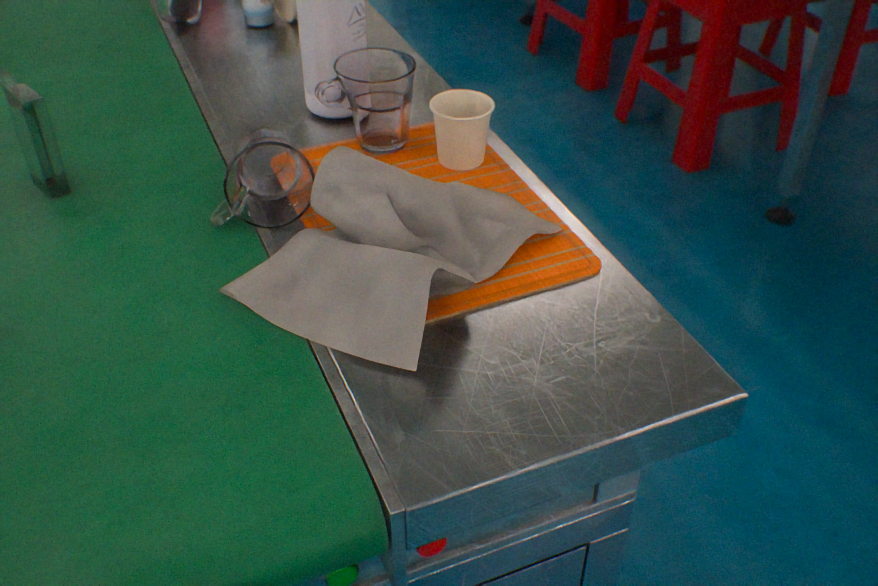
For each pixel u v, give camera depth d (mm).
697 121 2340
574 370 688
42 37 1166
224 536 567
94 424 638
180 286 762
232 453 618
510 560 747
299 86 1065
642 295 761
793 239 2170
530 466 614
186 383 671
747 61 2591
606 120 2637
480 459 618
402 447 626
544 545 755
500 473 609
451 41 3074
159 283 765
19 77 1073
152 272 777
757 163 2450
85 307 739
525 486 623
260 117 1003
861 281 2043
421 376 682
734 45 2620
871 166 2442
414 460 617
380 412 652
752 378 1793
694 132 2355
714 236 2177
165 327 721
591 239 824
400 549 607
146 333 715
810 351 1857
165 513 578
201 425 638
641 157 2470
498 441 631
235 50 1143
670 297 1992
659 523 1517
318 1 912
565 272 780
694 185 2359
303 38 950
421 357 698
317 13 920
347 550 587
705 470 1607
